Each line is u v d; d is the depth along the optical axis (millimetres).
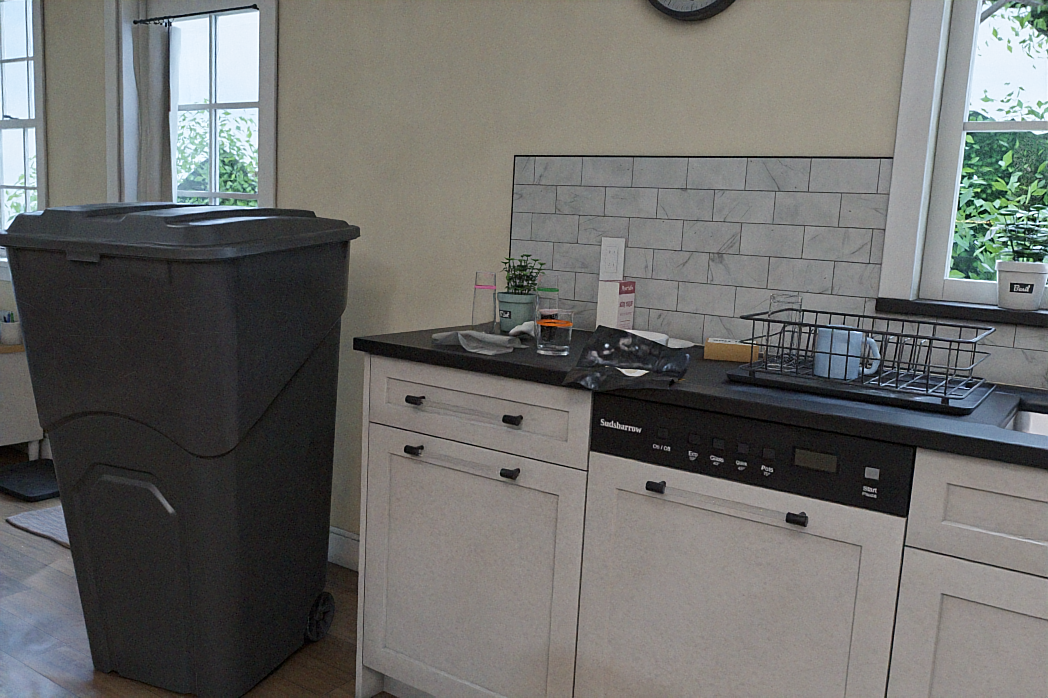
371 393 2117
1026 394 1794
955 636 1446
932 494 1440
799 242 2120
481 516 1975
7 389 3945
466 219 2676
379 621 2175
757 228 2174
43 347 2071
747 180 2177
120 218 1985
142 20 3494
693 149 2255
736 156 2186
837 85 2046
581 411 1795
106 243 1900
